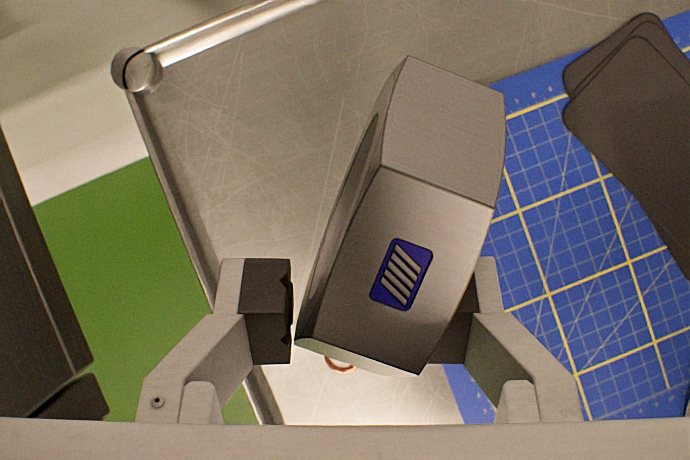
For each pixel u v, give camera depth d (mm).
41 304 394
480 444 119
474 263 134
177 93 414
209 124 415
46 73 699
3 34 539
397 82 145
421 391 428
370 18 408
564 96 408
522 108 409
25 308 374
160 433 122
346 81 412
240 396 1315
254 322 153
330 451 119
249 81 413
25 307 375
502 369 147
